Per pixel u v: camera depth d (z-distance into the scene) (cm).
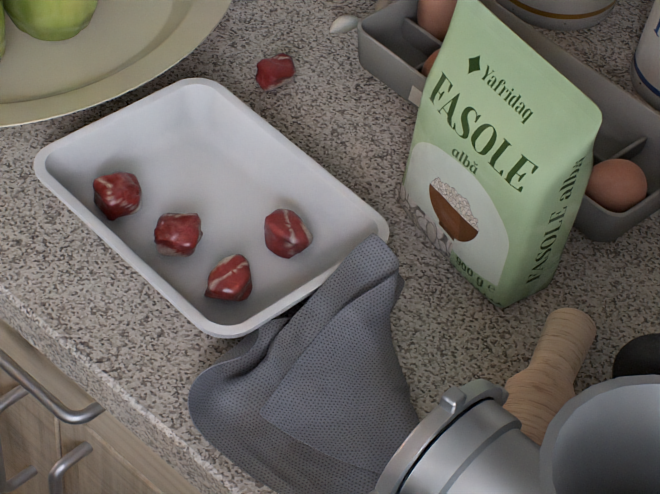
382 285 85.0
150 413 82.0
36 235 90.1
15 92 97.6
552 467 56.0
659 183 98.1
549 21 107.9
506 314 89.4
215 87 95.9
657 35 100.5
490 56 82.0
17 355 104.2
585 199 91.6
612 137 100.7
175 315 86.9
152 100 94.5
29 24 99.0
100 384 84.2
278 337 83.5
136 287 88.1
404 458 63.8
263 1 107.8
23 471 116.3
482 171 83.2
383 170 97.0
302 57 104.0
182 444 80.9
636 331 89.5
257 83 101.6
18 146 95.2
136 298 87.5
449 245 90.0
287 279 89.2
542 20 108.0
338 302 85.1
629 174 90.8
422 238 93.1
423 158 88.4
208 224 91.6
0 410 105.7
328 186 91.0
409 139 99.2
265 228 90.2
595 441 59.5
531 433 78.4
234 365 84.3
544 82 79.2
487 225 85.6
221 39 104.4
